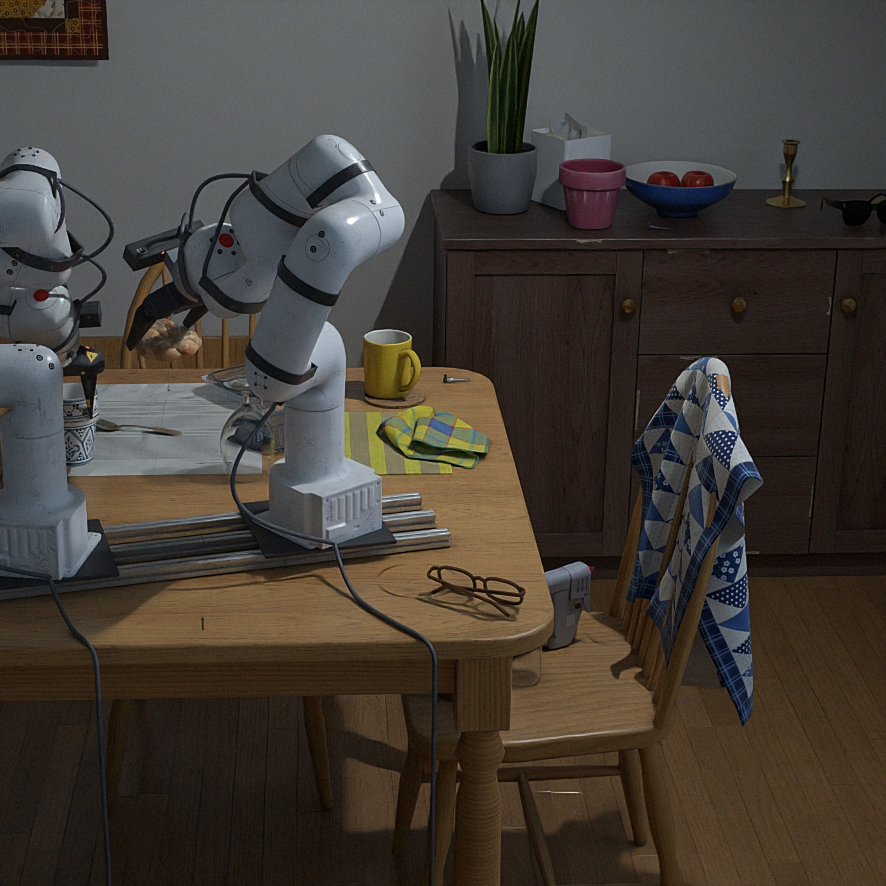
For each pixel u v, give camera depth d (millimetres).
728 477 2586
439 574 2405
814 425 4075
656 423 2861
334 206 2279
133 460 2812
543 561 4188
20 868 3138
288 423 2472
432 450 2853
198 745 3517
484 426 2968
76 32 4055
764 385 4033
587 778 3429
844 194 4268
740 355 4005
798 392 4044
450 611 2359
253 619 2331
